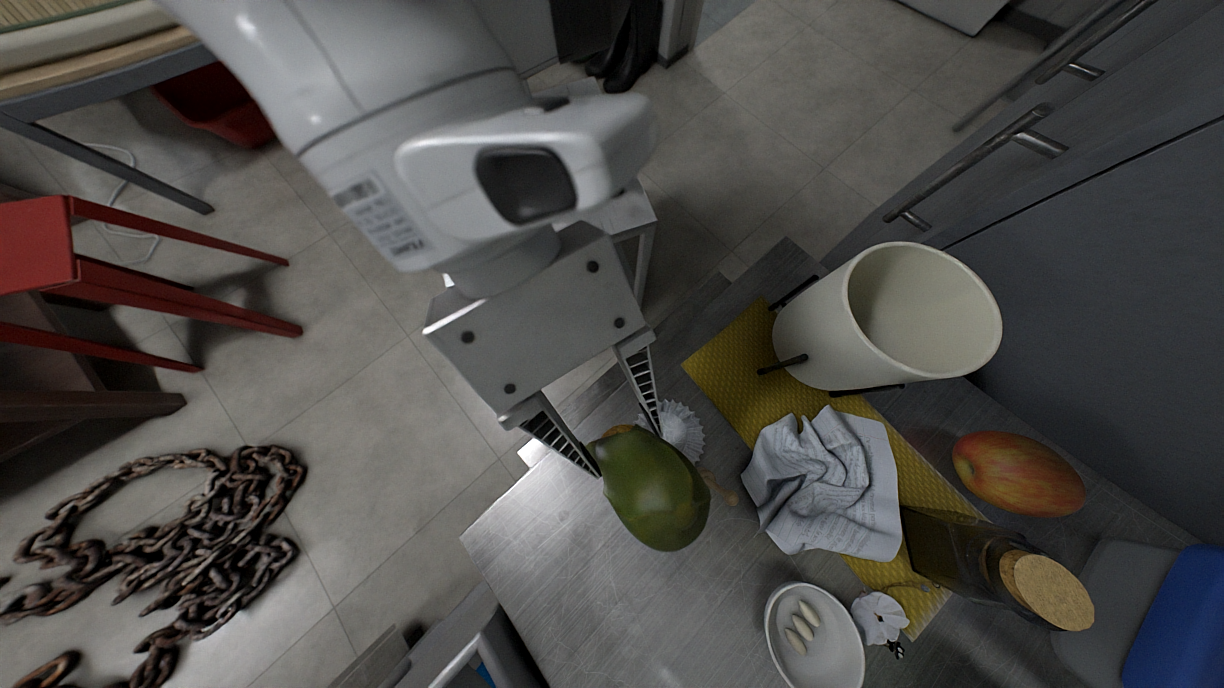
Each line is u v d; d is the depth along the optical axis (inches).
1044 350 14.51
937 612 13.79
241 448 44.30
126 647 41.42
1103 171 10.62
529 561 14.38
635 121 4.23
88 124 61.71
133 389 49.23
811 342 12.20
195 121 54.77
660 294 52.13
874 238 26.86
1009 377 16.31
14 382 43.41
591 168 3.65
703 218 55.87
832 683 12.66
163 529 42.24
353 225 56.37
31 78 42.36
